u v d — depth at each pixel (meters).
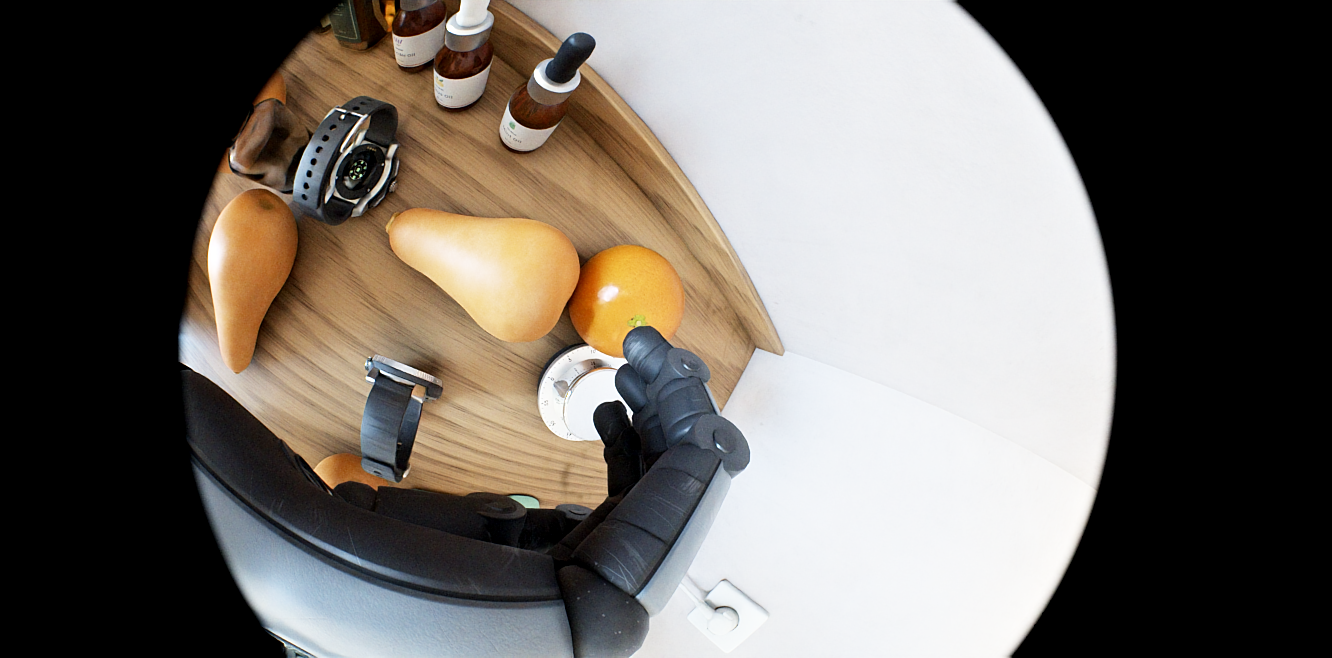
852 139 0.071
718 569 0.262
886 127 0.052
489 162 0.121
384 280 0.104
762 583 0.222
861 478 0.215
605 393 0.183
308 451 0.075
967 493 0.112
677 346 0.272
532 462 0.206
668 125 0.126
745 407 0.353
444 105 0.078
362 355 0.104
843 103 0.057
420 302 0.124
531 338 0.130
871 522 0.183
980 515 0.087
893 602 0.112
